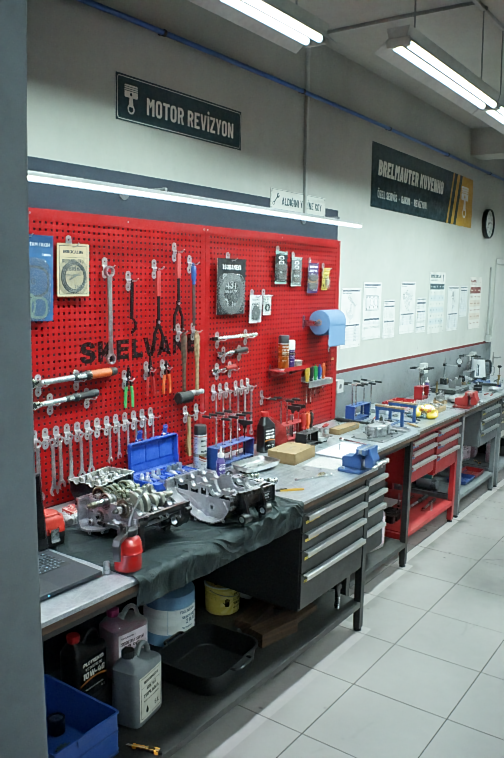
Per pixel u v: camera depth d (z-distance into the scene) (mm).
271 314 4003
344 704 3001
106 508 2499
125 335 3089
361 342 5034
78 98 2787
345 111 4474
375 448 3433
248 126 3713
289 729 2823
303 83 4102
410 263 5608
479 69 4645
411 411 5163
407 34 2754
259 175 3837
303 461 3620
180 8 3204
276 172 3966
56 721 2475
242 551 2616
